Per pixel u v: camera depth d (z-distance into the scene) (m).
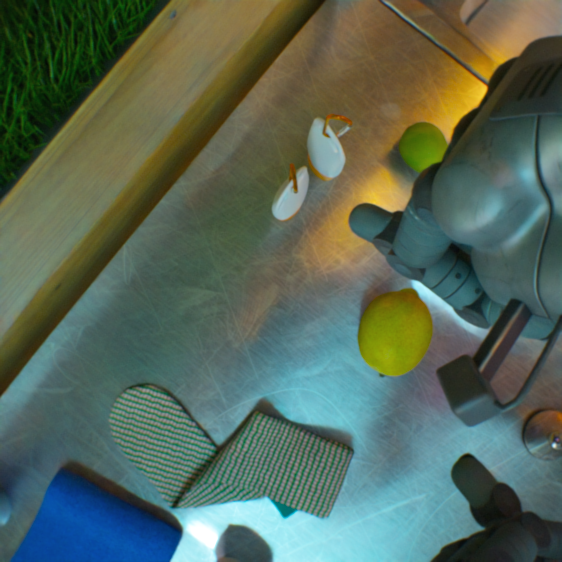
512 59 0.230
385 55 0.538
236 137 0.533
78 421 0.520
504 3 0.840
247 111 0.534
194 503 0.502
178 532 0.508
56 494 0.486
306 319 0.527
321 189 0.532
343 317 0.528
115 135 0.398
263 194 0.531
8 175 0.306
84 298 0.524
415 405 0.526
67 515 0.490
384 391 0.526
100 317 0.524
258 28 0.495
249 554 0.518
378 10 0.540
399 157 0.535
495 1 0.840
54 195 0.380
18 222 0.362
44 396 0.520
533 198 0.189
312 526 0.520
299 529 0.519
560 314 0.196
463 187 0.192
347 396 0.525
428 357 0.528
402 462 0.524
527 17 0.839
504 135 0.186
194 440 0.516
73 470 0.518
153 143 0.469
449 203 0.198
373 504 0.522
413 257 0.270
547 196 0.187
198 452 0.515
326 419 0.524
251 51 0.521
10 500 0.516
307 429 0.523
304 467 0.502
